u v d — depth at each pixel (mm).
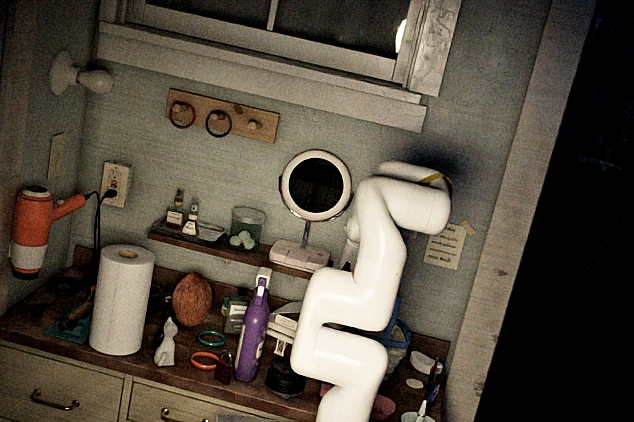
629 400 4367
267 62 2189
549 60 2079
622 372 4687
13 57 1840
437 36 2112
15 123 1921
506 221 2200
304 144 2259
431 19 2104
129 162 2357
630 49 5557
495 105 2148
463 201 2226
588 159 5294
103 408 2059
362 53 2223
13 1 1797
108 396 2048
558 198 5310
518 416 3953
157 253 2414
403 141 2212
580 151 5469
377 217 1498
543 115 2115
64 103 2193
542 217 5358
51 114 2135
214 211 2352
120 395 2042
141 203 2383
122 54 2264
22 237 1999
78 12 2144
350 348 1518
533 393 4221
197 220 2367
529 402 4110
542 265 5443
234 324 2223
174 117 2282
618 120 5575
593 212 5301
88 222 2426
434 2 2092
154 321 2220
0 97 1858
